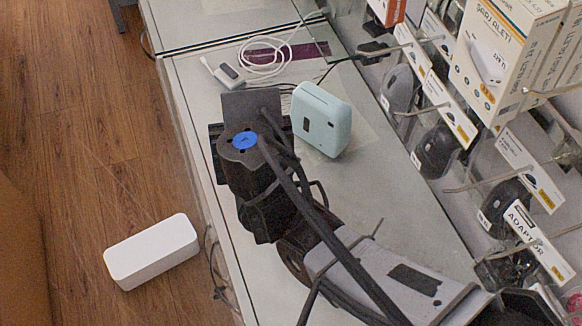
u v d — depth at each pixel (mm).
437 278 380
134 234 1905
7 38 2513
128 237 1897
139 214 1955
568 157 575
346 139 893
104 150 2128
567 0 391
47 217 1939
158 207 1974
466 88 532
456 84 550
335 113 835
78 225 1922
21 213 1731
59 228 1913
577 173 600
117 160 2099
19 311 1449
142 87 2340
